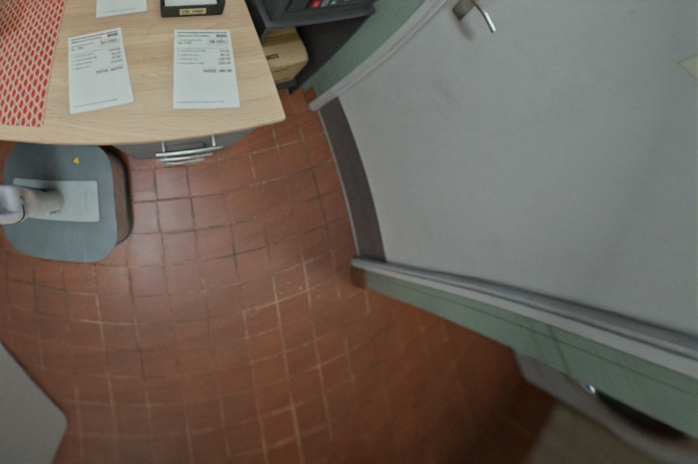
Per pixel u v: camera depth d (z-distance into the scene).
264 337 0.359
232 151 1.020
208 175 0.946
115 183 0.733
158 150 0.724
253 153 1.007
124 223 0.693
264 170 0.945
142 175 0.946
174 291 0.569
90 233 0.564
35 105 0.470
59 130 0.439
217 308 0.499
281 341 0.328
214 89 0.511
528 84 0.161
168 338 0.391
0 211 0.360
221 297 0.539
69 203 0.623
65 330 0.366
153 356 0.317
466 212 0.211
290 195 0.849
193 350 0.342
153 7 0.674
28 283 0.506
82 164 0.733
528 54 0.173
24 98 0.478
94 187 0.673
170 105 0.488
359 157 0.756
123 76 0.531
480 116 0.280
